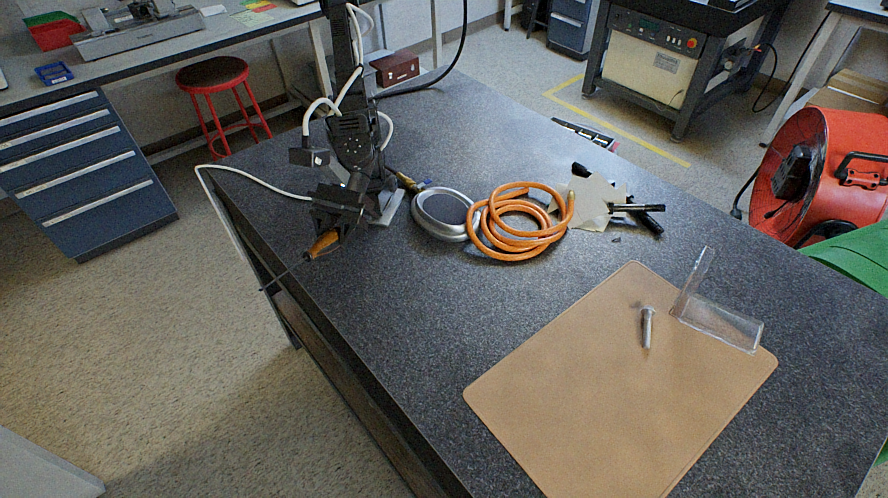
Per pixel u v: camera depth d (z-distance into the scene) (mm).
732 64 2598
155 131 2891
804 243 1891
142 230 2484
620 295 997
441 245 1107
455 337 935
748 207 2573
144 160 2249
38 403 1872
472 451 785
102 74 1937
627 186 1242
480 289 1016
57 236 2184
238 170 1303
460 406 838
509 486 747
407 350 917
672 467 762
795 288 1004
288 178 1289
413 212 1159
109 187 2214
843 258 1269
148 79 2713
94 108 2002
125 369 1966
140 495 1635
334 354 1145
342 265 1070
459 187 1251
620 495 735
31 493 1435
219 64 2461
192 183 2797
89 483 1563
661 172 2793
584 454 777
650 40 2797
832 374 869
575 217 1148
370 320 966
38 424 1814
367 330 950
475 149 1366
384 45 3545
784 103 2730
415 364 896
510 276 1040
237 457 1715
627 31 2879
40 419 1827
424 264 1068
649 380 865
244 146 3047
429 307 986
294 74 3280
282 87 3275
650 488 741
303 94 3130
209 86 2303
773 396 842
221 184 1276
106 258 2396
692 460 768
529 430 806
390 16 3530
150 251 2424
